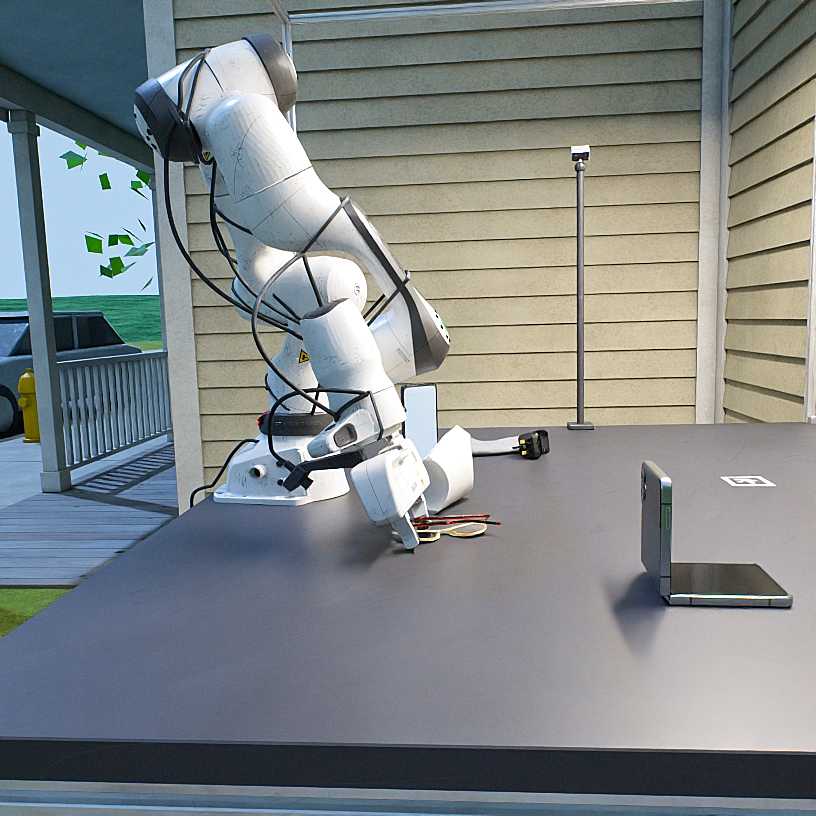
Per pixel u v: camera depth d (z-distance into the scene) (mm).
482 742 491
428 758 491
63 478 4976
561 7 1747
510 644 637
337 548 921
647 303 2749
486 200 2747
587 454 1489
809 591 736
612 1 1724
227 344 2902
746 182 2427
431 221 2778
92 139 5458
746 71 2421
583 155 1743
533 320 2786
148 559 900
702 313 2725
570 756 483
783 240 2150
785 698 535
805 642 624
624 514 1037
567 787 486
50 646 661
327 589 781
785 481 1206
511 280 2779
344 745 495
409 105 2730
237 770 503
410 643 645
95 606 752
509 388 2834
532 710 529
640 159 2685
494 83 2690
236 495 1183
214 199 1080
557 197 2724
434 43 2695
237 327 2885
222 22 2749
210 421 2950
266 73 929
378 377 909
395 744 493
